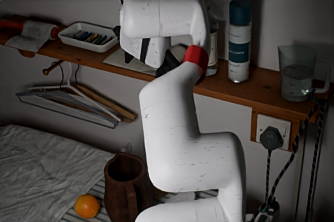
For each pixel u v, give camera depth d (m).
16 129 1.781
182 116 0.769
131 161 1.375
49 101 1.809
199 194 1.495
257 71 1.418
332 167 1.496
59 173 1.595
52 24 1.620
